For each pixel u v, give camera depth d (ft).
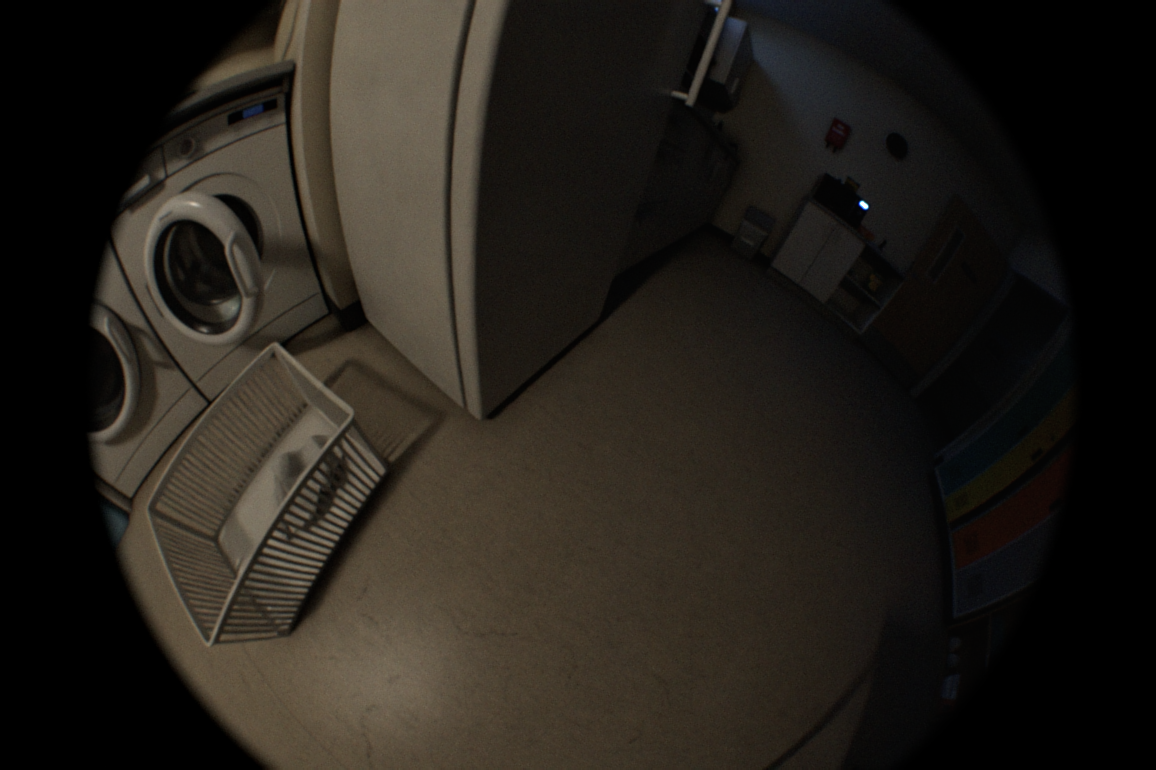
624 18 0.639
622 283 4.503
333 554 1.340
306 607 1.013
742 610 1.736
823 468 2.971
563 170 1.262
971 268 2.965
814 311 7.145
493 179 0.962
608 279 2.884
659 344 3.666
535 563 1.772
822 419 3.638
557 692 1.191
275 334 2.052
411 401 2.323
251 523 1.137
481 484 2.047
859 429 3.817
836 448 3.297
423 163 0.940
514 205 1.168
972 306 3.416
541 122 0.916
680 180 3.543
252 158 0.834
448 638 1.280
